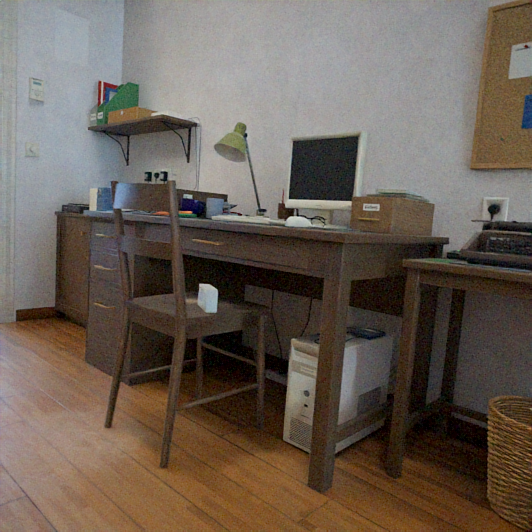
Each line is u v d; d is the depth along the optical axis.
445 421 1.695
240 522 1.173
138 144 3.170
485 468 1.530
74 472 1.340
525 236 1.294
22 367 2.154
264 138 2.370
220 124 2.595
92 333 2.231
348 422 1.434
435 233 1.778
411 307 1.369
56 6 2.917
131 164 3.238
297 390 1.559
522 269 1.235
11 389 1.895
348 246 1.257
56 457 1.412
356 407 1.607
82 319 2.835
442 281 1.312
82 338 2.691
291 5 2.223
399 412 1.406
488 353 1.660
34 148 2.902
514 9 1.557
